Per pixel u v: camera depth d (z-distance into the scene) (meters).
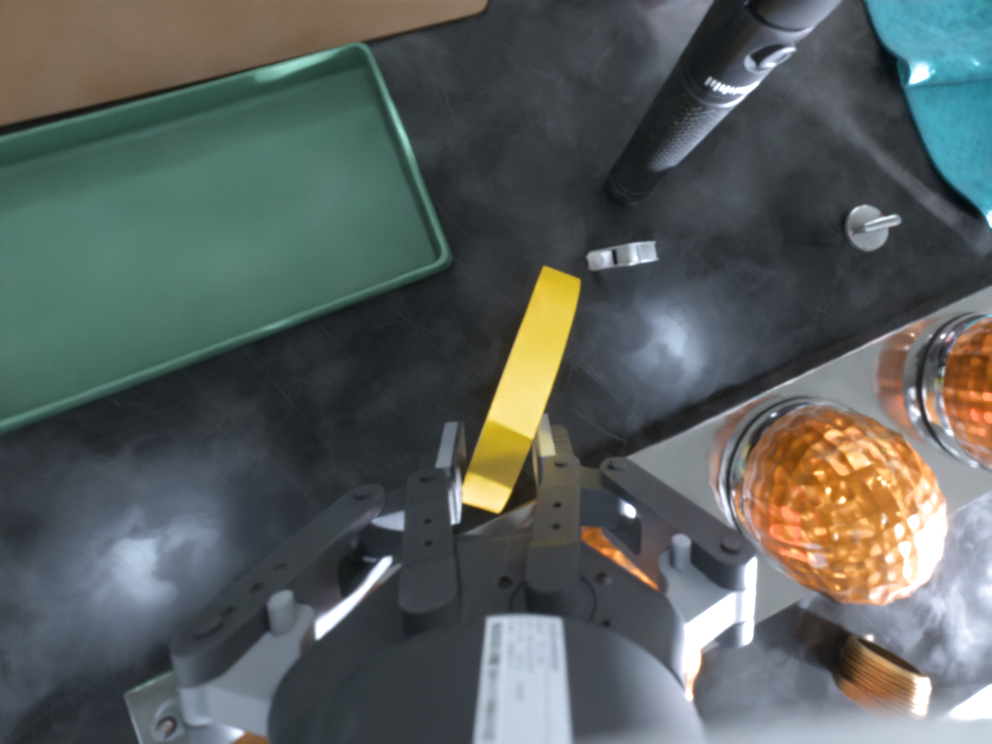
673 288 0.303
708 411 0.285
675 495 0.148
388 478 0.268
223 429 0.258
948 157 0.339
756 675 0.289
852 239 0.320
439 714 0.063
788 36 0.123
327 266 0.271
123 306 0.254
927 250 0.333
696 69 0.152
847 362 0.286
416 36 0.293
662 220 0.306
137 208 0.259
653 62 0.315
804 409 0.263
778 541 0.227
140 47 0.266
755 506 0.244
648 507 0.143
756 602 0.265
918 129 0.339
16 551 0.240
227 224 0.265
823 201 0.324
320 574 0.127
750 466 0.256
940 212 0.337
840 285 0.320
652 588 0.116
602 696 0.068
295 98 0.276
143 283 0.256
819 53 0.334
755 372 0.306
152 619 0.246
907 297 0.327
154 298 0.256
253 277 0.264
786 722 0.289
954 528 0.317
